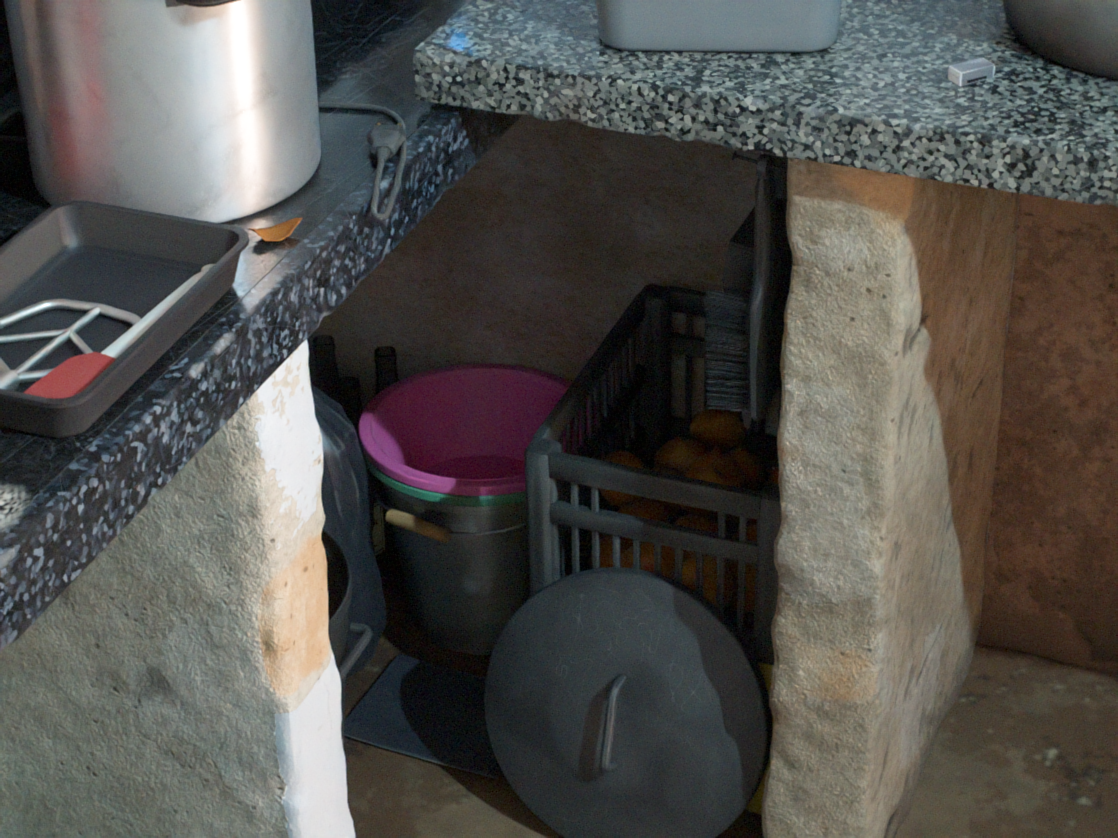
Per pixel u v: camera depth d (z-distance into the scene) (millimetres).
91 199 2010
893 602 2382
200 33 1926
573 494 2570
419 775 2779
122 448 1737
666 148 2786
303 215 2036
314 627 2177
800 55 2154
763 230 2206
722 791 2572
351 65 2303
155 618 2161
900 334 2182
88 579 2168
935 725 2794
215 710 2192
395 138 2130
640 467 2775
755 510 2485
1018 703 2869
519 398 3017
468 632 2945
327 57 2320
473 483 2778
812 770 2481
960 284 2402
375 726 2842
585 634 2588
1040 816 2698
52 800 2352
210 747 2224
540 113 2162
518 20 2236
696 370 2931
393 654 2975
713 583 2589
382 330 3088
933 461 2443
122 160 1978
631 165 2816
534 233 2919
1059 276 2671
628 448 2900
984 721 2842
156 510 2090
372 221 2073
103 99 1950
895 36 2186
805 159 2083
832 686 2412
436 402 3011
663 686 2562
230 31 1939
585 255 2907
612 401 2811
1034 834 2673
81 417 1729
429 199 2182
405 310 3057
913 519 2398
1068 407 2750
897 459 2268
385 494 2915
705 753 2564
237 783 2233
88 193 2008
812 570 2346
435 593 2924
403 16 2404
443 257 2991
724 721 2552
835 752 2457
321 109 2218
